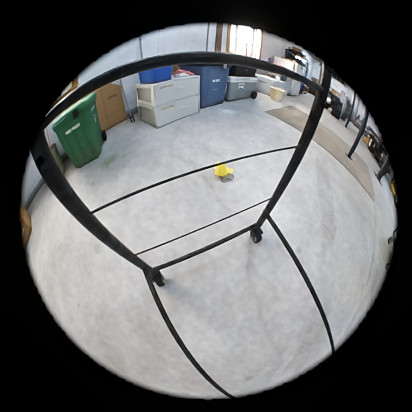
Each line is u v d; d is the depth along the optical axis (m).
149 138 1.188
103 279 0.602
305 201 0.906
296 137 1.360
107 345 0.392
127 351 0.406
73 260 0.619
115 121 1.358
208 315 0.567
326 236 0.775
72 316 0.418
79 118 0.654
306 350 0.401
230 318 0.561
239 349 0.470
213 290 0.629
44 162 0.079
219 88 1.431
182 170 0.984
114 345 0.407
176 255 0.706
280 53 1.925
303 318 0.530
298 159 0.344
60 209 0.787
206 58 0.094
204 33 0.902
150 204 0.843
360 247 0.721
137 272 0.647
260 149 1.153
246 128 1.327
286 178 0.411
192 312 0.571
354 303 0.493
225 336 0.512
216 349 0.473
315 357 0.336
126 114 1.405
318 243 0.752
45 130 0.580
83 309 0.478
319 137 1.477
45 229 0.678
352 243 0.743
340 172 1.148
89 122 0.756
